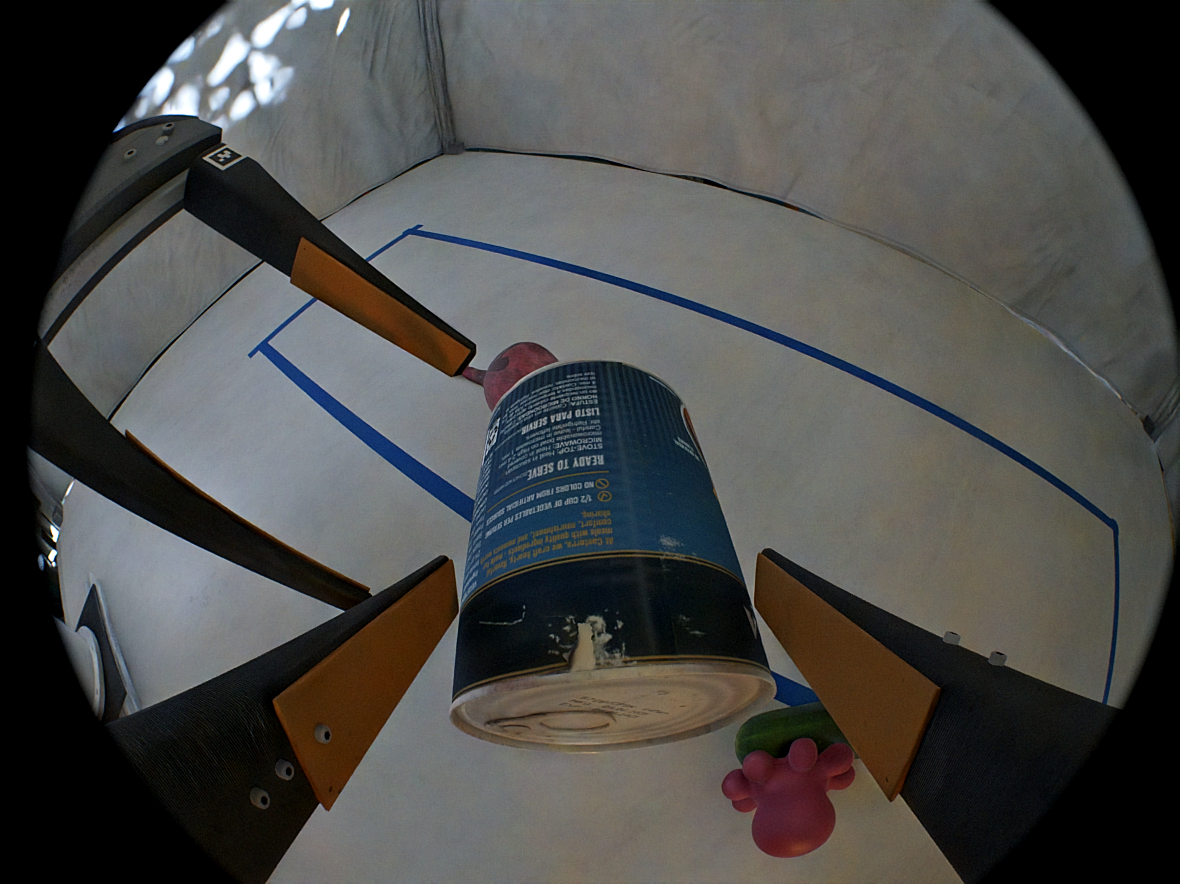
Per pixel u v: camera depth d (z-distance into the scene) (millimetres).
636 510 107
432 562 97
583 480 114
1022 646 230
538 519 107
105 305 358
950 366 428
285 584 78
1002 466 340
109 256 58
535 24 595
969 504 319
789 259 551
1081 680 184
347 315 127
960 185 452
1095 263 339
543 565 96
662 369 422
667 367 424
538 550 100
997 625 248
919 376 416
